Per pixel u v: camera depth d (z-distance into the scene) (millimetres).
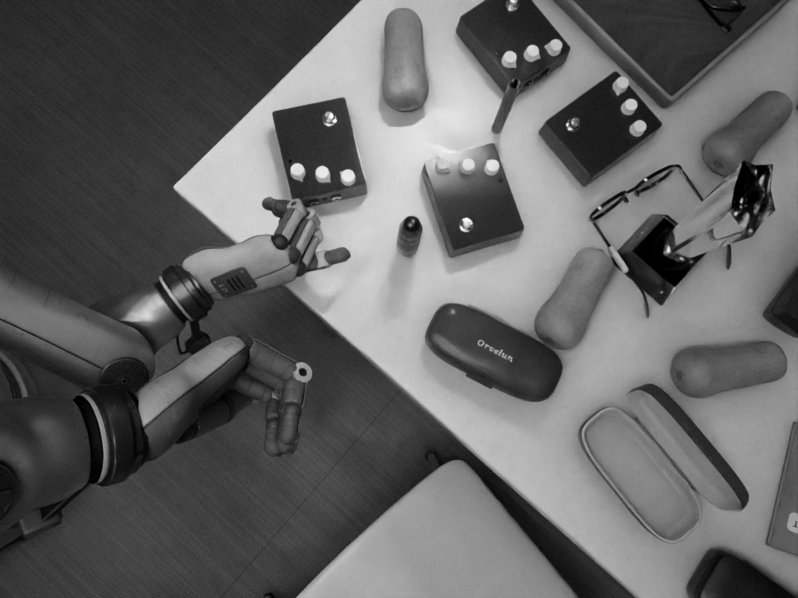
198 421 565
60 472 457
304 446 1613
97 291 1659
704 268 954
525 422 903
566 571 1588
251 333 1657
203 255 796
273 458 1605
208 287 806
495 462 892
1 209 1686
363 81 983
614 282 944
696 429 817
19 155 1713
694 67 1002
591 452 897
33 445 446
